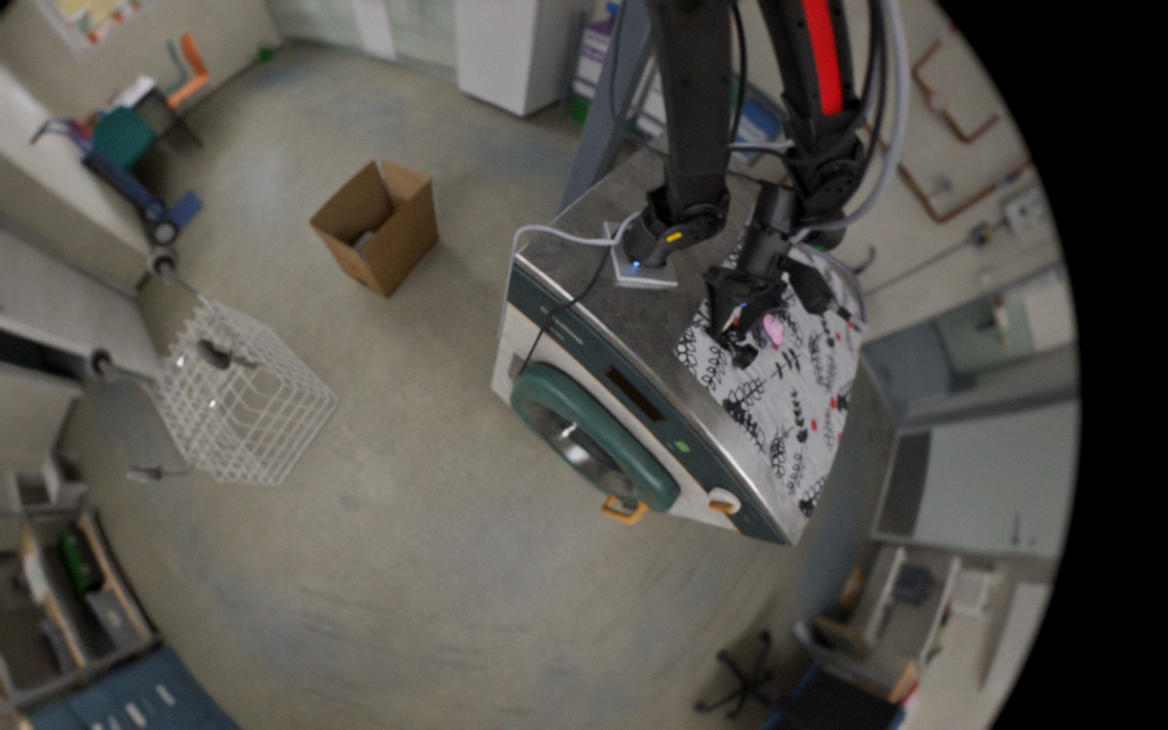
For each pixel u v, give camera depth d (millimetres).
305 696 982
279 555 1104
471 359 1227
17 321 406
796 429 322
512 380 864
